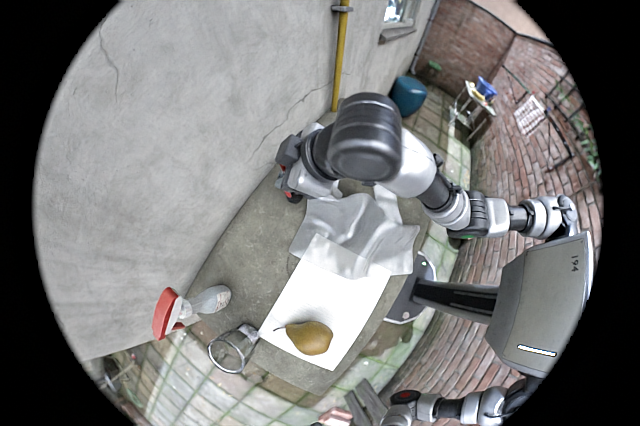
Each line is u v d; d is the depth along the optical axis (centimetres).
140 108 8.6
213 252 35.0
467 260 97.6
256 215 38.4
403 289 84.8
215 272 33.4
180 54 8.5
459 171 146.0
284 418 61.4
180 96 12.3
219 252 35.1
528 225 15.1
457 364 44.0
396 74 130.1
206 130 19.2
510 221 17.9
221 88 16.8
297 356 27.1
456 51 128.7
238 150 28.1
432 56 168.1
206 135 19.7
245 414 59.0
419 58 187.6
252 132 28.6
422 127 166.3
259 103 25.2
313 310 31.3
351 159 12.4
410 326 96.5
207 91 15.2
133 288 14.6
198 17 6.5
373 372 82.9
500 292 20.7
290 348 27.9
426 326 95.0
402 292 84.2
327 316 30.8
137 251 15.0
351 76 49.6
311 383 24.3
